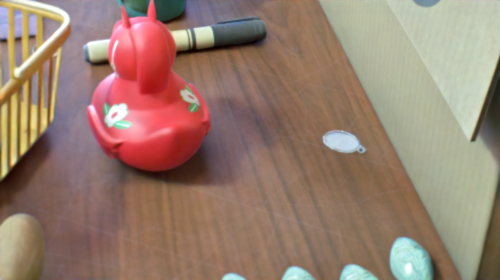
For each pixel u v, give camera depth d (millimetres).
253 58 703
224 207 568
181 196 573
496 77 440
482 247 495
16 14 718
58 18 588
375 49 640
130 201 567
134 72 570
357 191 586
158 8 726
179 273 520
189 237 544
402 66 592
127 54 566
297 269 515
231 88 670
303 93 670
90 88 660
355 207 574
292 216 564
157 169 576
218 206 568
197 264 527
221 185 584
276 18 752
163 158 565
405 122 596
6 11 719
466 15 465
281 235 550
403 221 565
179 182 584
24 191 567
